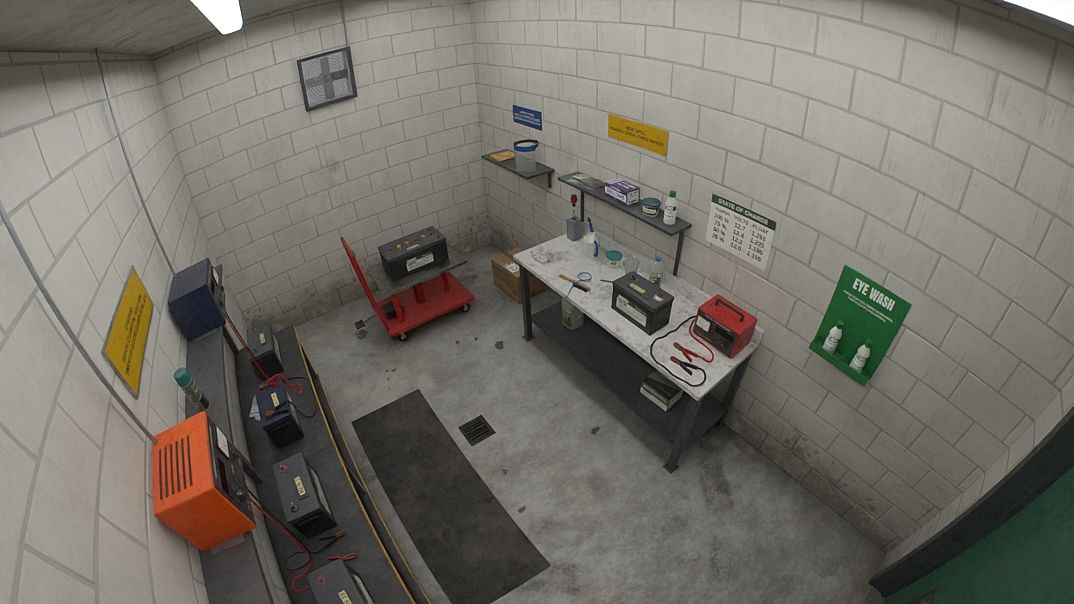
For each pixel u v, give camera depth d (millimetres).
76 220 817
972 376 1225
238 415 2090
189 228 2381
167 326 1485
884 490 1791
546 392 3199
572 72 2720
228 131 2631
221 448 1020
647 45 2125
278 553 1487
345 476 1860
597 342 3314
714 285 2502
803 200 1784
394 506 2444
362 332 3786
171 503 773
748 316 2241
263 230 3236
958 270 1196
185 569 765
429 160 3946
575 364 3414
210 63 2249
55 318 616
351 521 1669
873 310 1632
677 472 2591
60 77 696
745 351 2304
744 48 1670
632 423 2935
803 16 1341
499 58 3321
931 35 918
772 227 1996
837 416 2000
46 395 498
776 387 2346
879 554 1830
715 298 2378
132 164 1429
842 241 1680
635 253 2957
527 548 2236
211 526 876
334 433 2661
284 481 1597
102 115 1077
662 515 2357
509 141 3750
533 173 3309
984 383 1172
